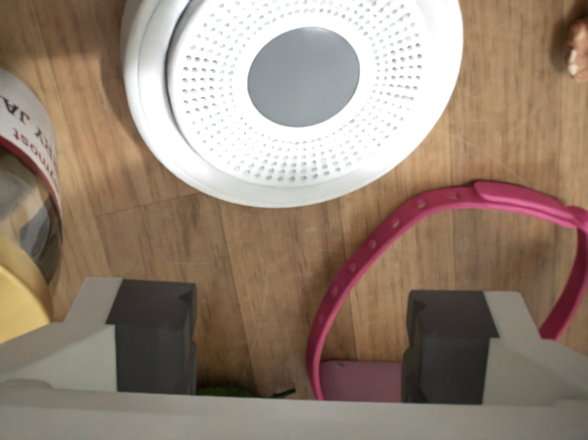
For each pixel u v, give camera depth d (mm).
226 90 302
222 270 374
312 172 324
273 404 93
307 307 391
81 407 91
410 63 307
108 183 344
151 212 354
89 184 343
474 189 365
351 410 92
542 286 408
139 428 88
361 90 310
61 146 332
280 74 301
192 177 323
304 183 326
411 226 364
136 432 87
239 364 402
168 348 128
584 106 360
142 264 366
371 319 401
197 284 375
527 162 370
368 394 396
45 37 309
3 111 284
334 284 381
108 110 328
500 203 364
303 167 322
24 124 289
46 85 319
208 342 393
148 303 134
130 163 341
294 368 409
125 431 87
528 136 363
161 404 92
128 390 131
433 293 139
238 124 309
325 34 297
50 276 301
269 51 297
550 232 392
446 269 393
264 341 398
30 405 91
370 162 332
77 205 347
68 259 359
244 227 364
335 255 379
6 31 306
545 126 362
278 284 382
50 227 317
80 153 335
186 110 303
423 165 362
